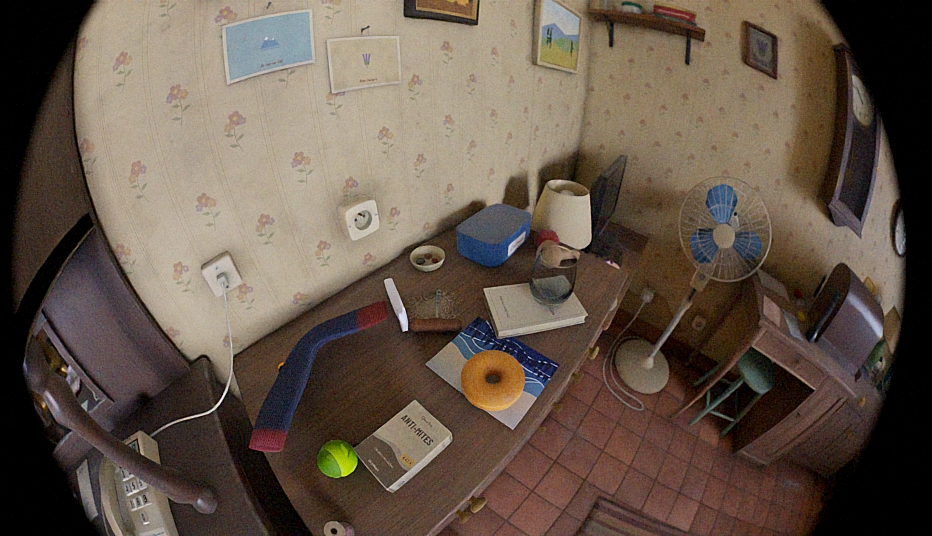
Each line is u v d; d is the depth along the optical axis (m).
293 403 0.291
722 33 0.445
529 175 0.978
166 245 0.259
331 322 0.440
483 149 0.729
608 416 1.071
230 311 0.388
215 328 0.370
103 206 0.143
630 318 1.444
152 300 0.255
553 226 0.752
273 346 0.442
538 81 0.773
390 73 0.429
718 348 1.045
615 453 0.917
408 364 0.429
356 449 0.283
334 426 0.336
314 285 0.518
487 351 0.400
